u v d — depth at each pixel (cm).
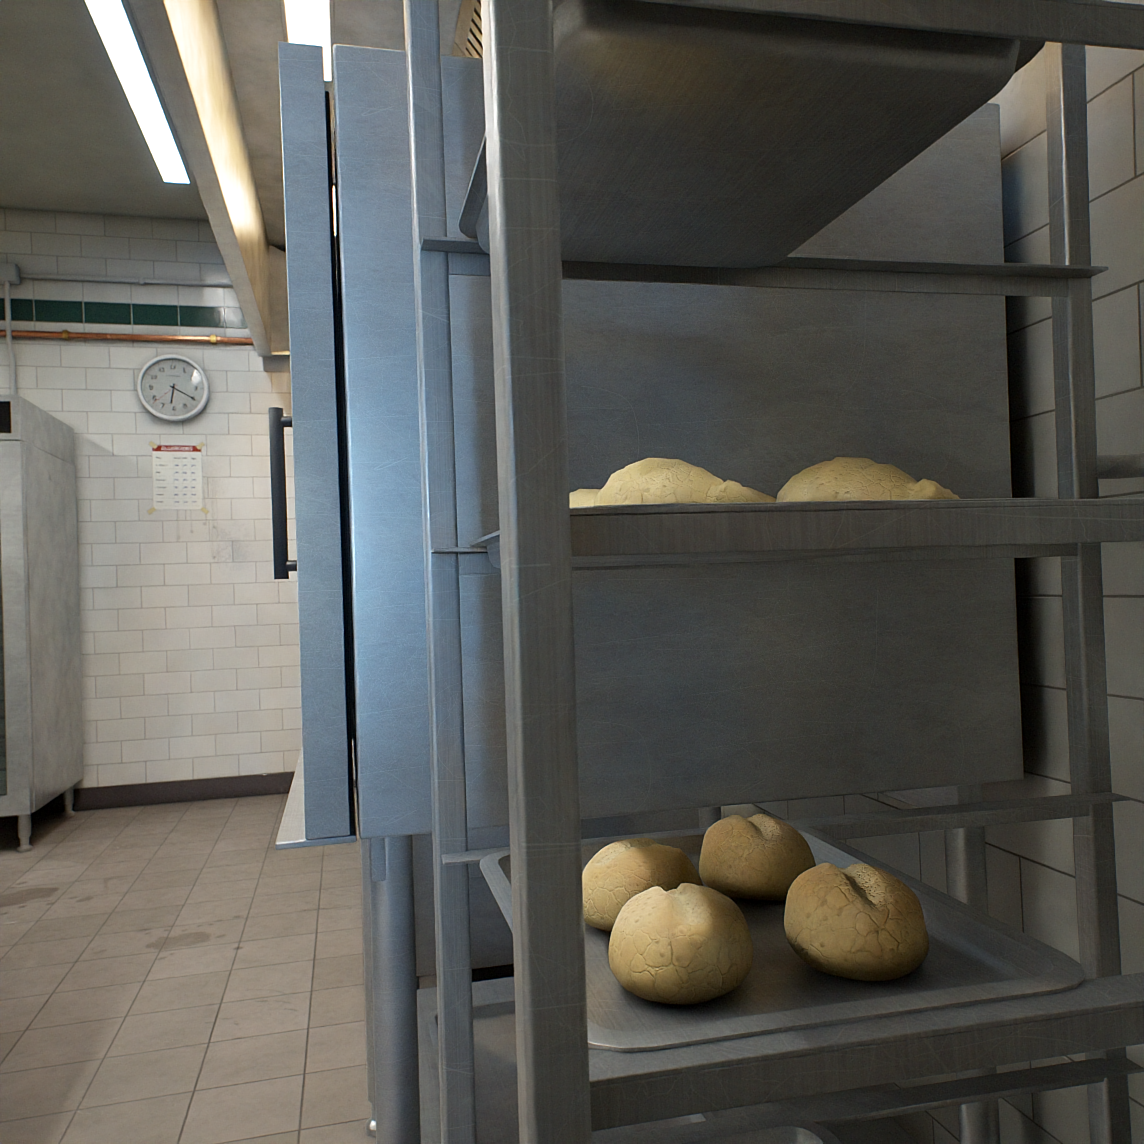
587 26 43.3
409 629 90.8
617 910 57.8
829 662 100.6
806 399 100.6
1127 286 94.7
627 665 95.6
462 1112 72.7
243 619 454.4
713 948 48.3
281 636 458.2
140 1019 217.1
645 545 39.8
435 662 72.9
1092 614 86.3
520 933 36.6
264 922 277.3
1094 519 44.8
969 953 54.5
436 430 73.2
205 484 451.7
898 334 103.2
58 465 411.3
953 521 43.1
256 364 458.0
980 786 106.9
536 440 36.7
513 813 37.3
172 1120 174.8
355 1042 201.4
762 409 99.4
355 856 342.8
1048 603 106.2
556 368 36.9
